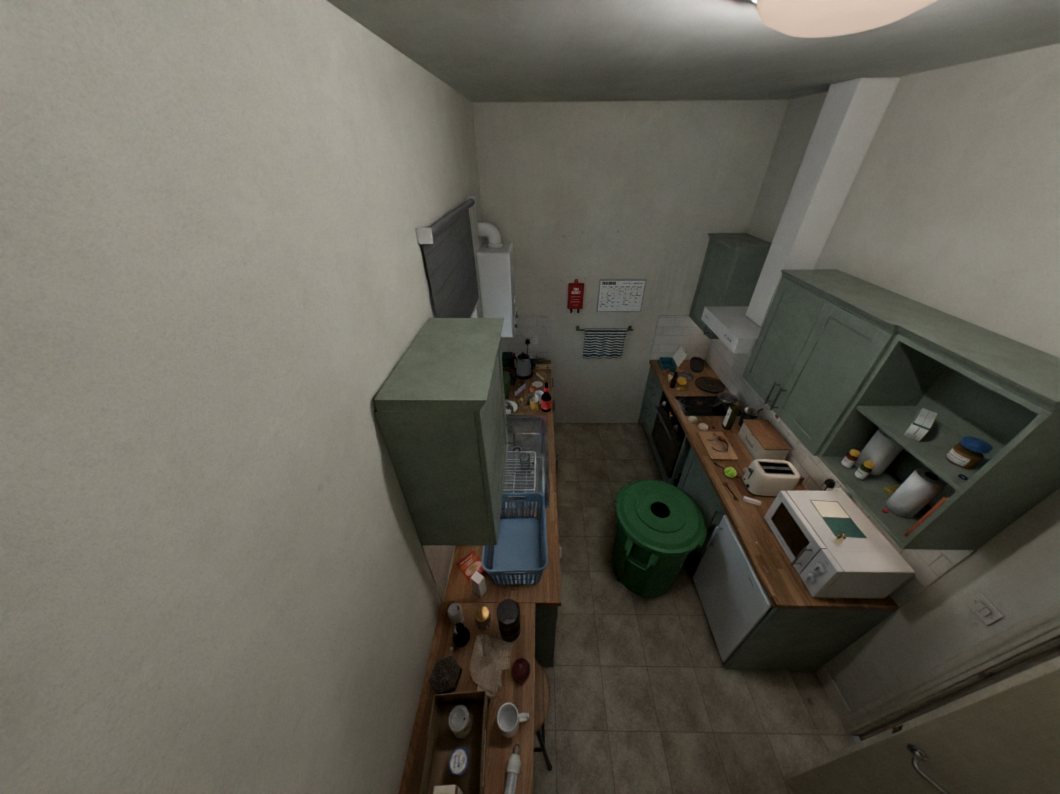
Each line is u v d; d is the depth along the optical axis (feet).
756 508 7.135
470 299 7.720
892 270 5.756
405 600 4.205
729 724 6.638
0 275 1.059
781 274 7.456
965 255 4.779
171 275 1.540
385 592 3.662
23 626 1.109
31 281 1.122
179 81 1.577
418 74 4.622
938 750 3.836
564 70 4.985
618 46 3.845
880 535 5.678
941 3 2.796
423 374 3.664
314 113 2.506
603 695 6.990
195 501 1.648
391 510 3.801
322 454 2.598
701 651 7.594
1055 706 2.960
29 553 1.120
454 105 6.534
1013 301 4.298
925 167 5.278
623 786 6.001
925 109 5.286
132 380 1.394
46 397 1.156
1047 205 4.021
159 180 1.493
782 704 6.875
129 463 1.385
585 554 9.413
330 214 2.693
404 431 3.521
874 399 5.271
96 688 1.290
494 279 8.968
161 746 1.511
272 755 2.132
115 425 1.340
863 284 6.018
